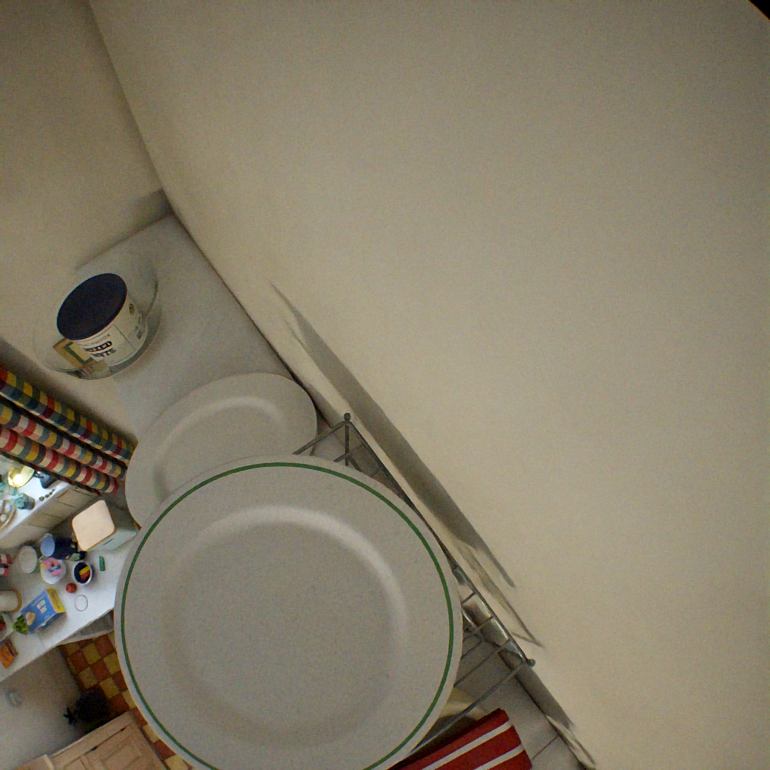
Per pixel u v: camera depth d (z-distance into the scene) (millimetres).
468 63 84
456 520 382
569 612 256
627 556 163
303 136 191
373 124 140
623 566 169
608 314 108
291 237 314
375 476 610
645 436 120
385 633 331
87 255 851
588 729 355
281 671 318
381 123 136
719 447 91
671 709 174
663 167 62
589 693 297
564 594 249
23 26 305
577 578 221
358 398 438
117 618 310
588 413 144
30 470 1443
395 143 139
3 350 869
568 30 54
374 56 108
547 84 71
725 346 75
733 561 100
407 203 162
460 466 298
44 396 1032
